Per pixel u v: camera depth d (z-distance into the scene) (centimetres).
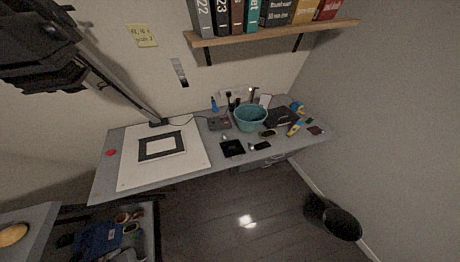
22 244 37.7
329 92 68.0
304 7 39.7
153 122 74.0
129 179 56.5
